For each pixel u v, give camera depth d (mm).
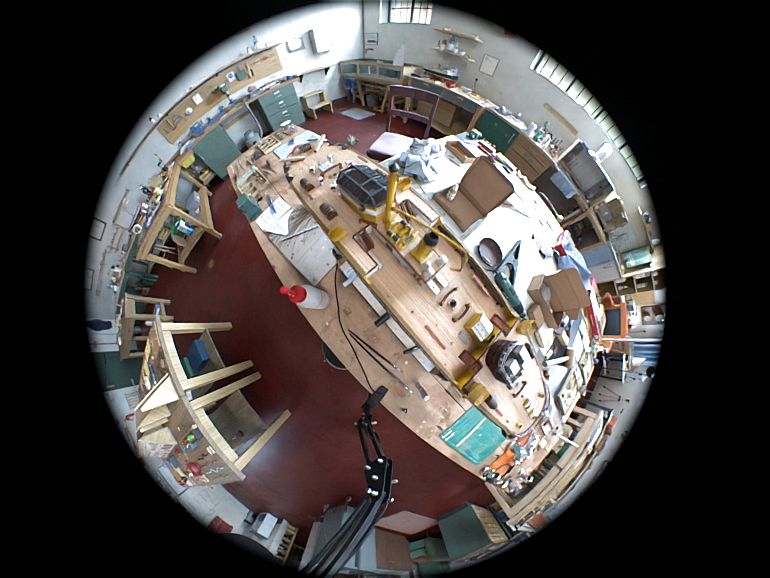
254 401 1083
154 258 654
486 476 295
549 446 321
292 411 1086
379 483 125
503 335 220
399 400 419
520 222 543
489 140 1050
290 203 522
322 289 470
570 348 410
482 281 262
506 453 352
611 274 560
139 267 954
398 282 261
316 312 460
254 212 497
